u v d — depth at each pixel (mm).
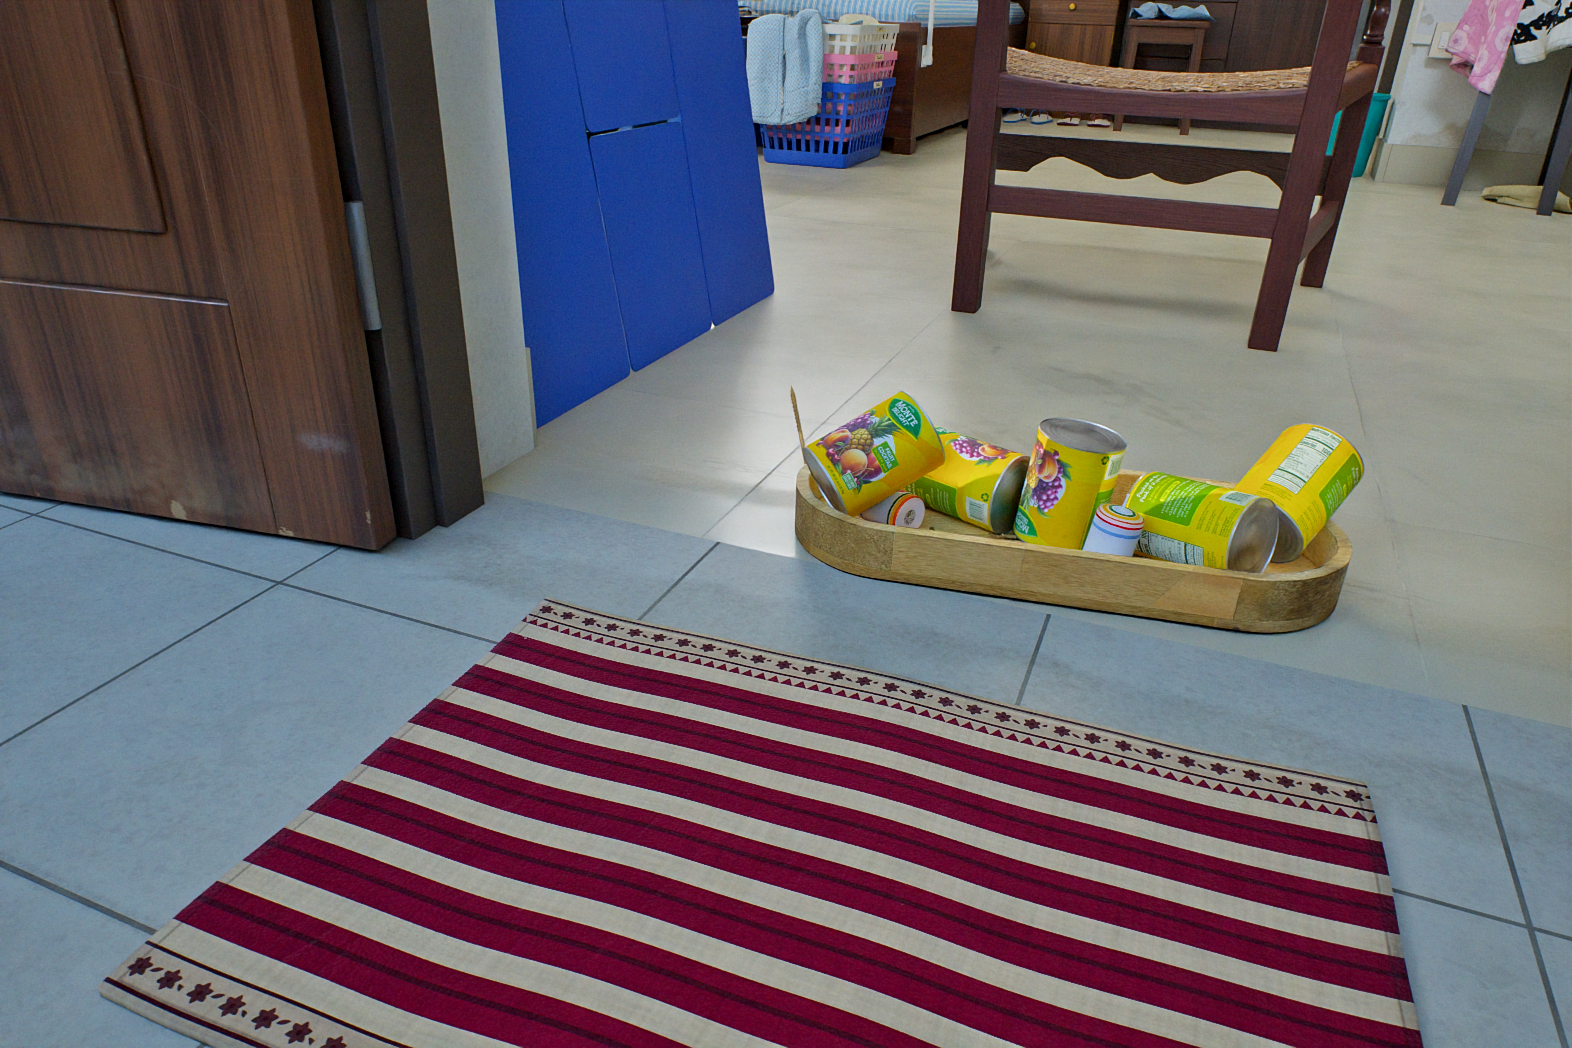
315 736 688
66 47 767
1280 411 1308
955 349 1508
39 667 749
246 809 625
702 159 1517
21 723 692
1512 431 1265
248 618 815
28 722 693
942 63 3601
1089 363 1465
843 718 706
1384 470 1145
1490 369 1489
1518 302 1852
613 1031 488
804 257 2026
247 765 661
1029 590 860
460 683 730
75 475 949
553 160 1194
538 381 1186
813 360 1445
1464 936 562
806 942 537
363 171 799
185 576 870
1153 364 1468
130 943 536
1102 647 809
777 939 538
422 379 899
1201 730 718
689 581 884
